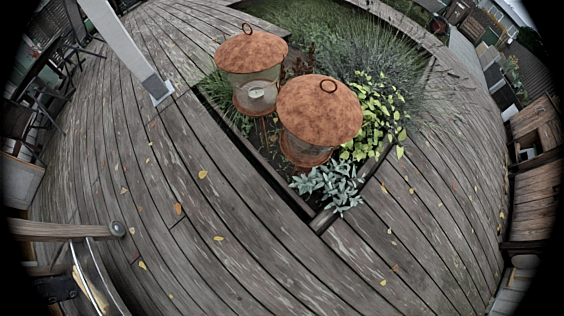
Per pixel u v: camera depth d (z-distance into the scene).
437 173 0.640
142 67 0.556
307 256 0.523
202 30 1.056
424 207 0.578
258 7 1.418
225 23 1.085
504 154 0.709
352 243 0.538
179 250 0.507
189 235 0.534
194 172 0.629
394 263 0.494
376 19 1.395
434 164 0.660
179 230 0.538
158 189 0.593
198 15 1.208
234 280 0.480
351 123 0.199
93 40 1.611
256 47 0.209
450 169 0.650
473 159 0.677
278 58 0.223
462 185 0.611
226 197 0.598
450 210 0.561
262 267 0.510
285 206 0.591
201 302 0.429
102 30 0.275
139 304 0.373
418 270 0.466
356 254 0.521
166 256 0.491
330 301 0.449
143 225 0.529
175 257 0.494
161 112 0.740
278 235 0.552
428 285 0.425
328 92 0.190
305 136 0.198
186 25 1.126
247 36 0.207
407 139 0.708
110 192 0.565
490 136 0.775
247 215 0.576
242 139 0.718
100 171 0.601
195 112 0.736
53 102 0.924
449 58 1.193
